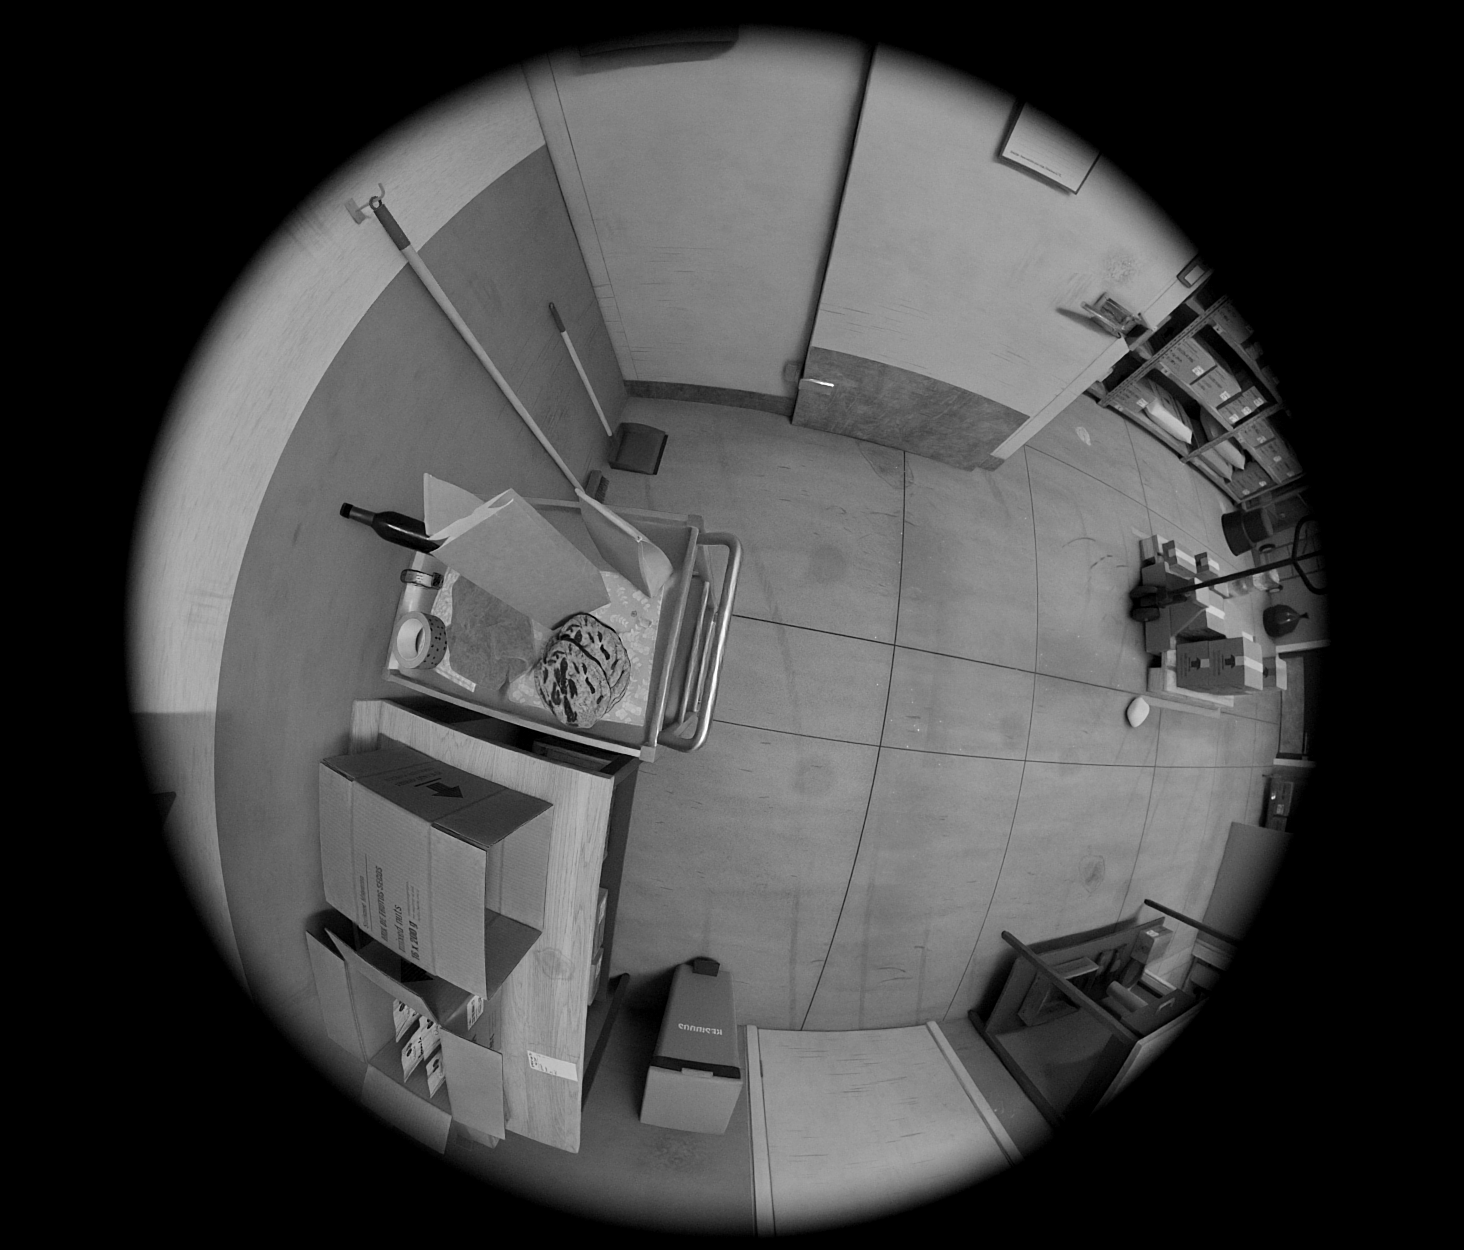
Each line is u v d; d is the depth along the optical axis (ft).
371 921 1.147
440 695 1.875
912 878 4.332
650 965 4.155
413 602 2.045
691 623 3.145
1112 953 3.360
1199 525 5.218
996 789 4.497
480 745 1.976
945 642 4.821
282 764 1.223
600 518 1.526
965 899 4.245
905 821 4.465
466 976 1.126
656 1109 2.120
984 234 1.775
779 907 4.306
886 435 4.964
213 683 0.825
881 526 5.068
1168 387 4.912
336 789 1.252
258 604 1.068
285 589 1.226
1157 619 4.451
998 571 4.976
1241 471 4.491
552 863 1.874
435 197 1.106
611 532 1.551
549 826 1.901
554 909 1.826
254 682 1.067
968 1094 2.300
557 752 4.021
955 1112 2.070
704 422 5.329
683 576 1.968
